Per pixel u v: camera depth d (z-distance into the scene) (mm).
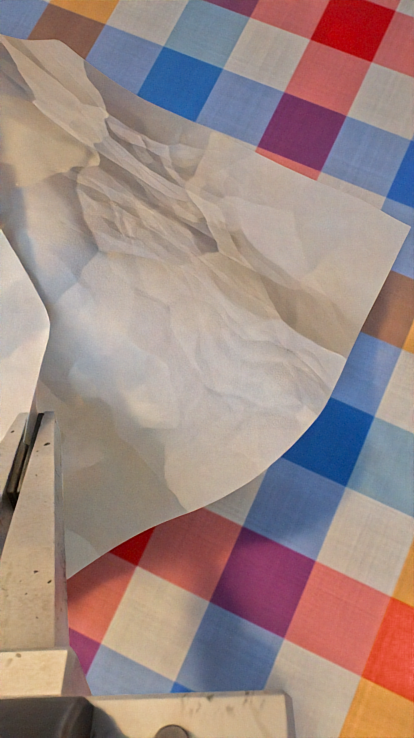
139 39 344
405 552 279
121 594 278
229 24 344
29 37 346
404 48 338
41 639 139
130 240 225
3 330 201
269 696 109
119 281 214
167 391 228
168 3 349
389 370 298
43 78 283
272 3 347
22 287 197
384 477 286
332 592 276
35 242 203
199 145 321
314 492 286
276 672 269
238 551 281
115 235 221
